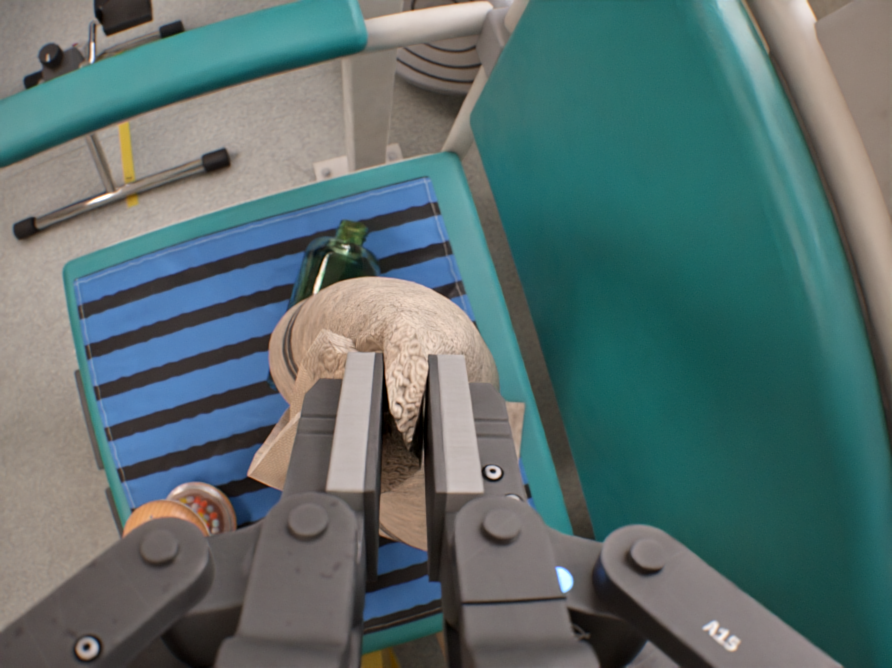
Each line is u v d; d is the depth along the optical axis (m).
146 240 0.491
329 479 0.076
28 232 0.921
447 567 0.073
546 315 0.379
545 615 0.059
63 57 0.734
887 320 0.164
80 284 0.475
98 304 0.476
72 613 0.051
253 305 0.500
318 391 0.099
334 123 1.063
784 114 0.168
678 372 0.250
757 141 0.169
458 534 0.069
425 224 0.530
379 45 0.366
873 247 0.163
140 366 0.478
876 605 0.159
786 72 0.174
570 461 1.070
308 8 0.329
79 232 0.966
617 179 0.254
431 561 0.085
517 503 0.074
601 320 0.308
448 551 0.072
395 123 1.081
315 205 0.517
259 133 1.039
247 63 0.322
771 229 0.173
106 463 0.466
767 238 0.176
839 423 0.165
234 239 0.502
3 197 0.943
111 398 0.471
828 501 0.173
